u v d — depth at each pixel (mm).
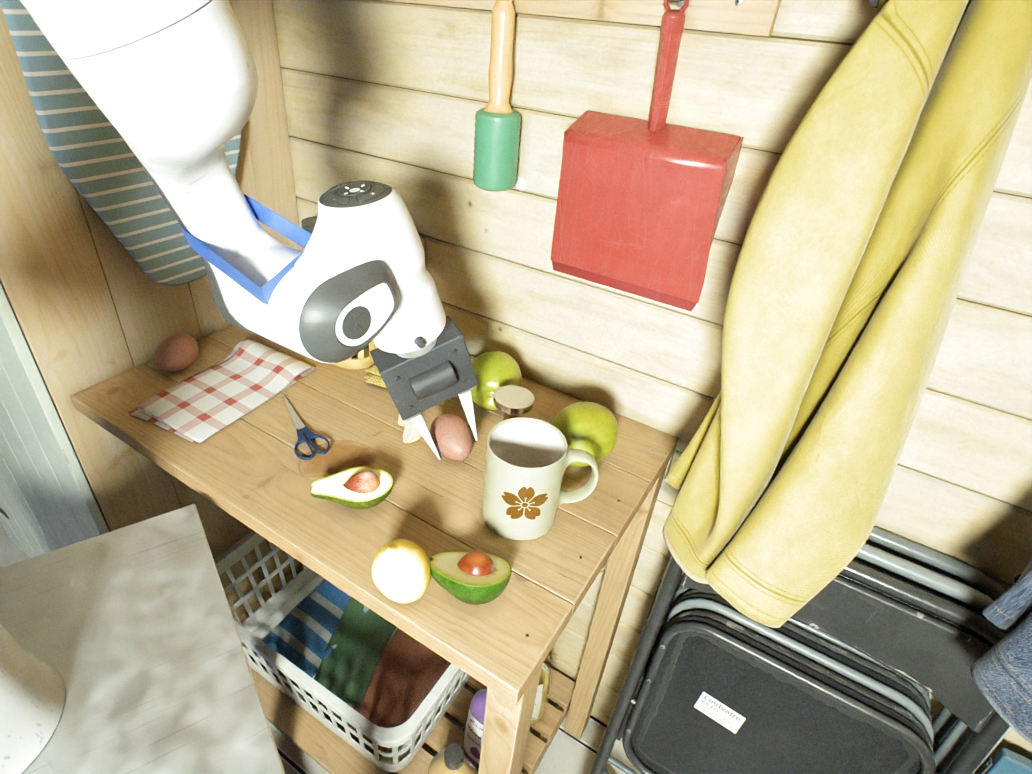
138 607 625
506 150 819
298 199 1179
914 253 513
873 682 839
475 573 640
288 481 805
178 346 976
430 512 774
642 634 975
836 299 545
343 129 1033
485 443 898
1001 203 603
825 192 518
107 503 1058
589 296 915
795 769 905
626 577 1052
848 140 503
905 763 813
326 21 952
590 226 803
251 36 981
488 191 929
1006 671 596
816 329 555
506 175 841
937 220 498
